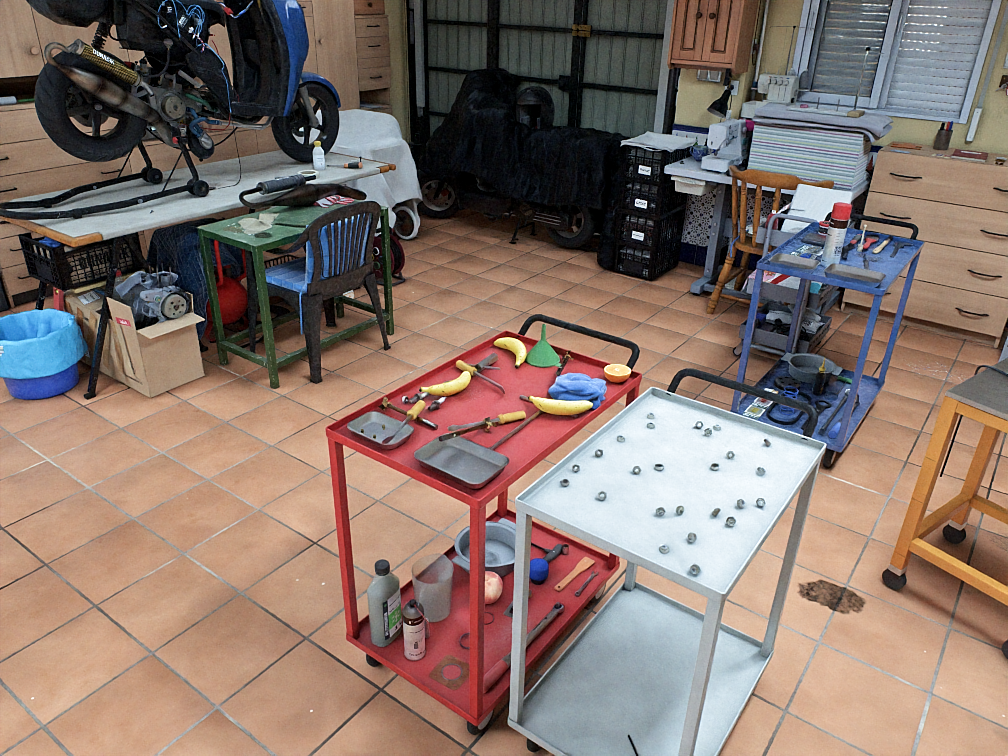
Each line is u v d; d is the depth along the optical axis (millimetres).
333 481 1859
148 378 3470
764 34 4670
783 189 4211
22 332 3585
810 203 3768
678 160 4882
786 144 4256
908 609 2424
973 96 4153
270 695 2083
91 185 3699
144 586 2440
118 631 2272
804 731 2019
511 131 5262
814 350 4121
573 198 5175
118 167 4625
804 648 2271
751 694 1966
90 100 3392
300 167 4347
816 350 4122
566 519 1542
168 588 2434
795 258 2977
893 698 2119
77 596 2395
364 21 5808
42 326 3598
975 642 2307
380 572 1993
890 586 2503
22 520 2716
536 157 5198
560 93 5699
